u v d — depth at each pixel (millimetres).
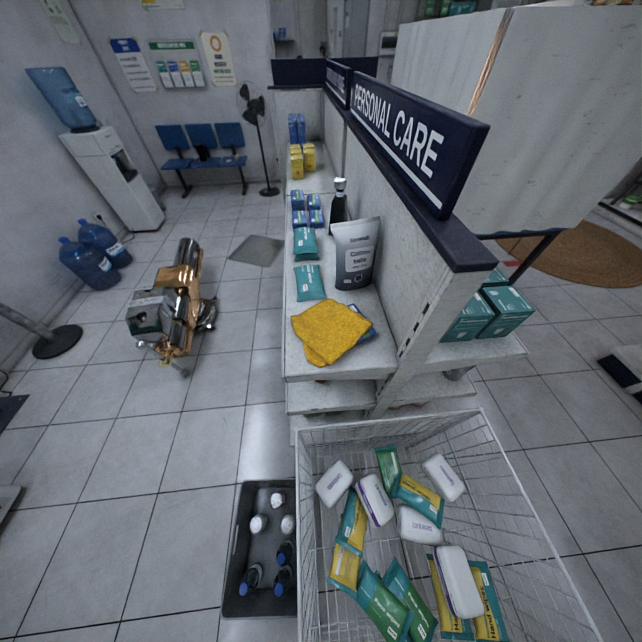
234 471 1208
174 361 1633
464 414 689
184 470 1214
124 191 2397
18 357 1649
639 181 2587
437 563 597
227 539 1043
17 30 1812
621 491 1133
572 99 815
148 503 1128
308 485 898
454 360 493
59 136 2006
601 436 1290
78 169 2219
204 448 1279
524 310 452
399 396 708
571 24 678
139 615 907
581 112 856
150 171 3286
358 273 585
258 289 2100
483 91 772
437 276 311
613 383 1486
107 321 1880
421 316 366
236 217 2977
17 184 1732
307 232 733
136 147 3041
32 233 1801
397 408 940
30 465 1238
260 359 1634
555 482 1160
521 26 666
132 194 2427
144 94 2812
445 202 306
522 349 507
